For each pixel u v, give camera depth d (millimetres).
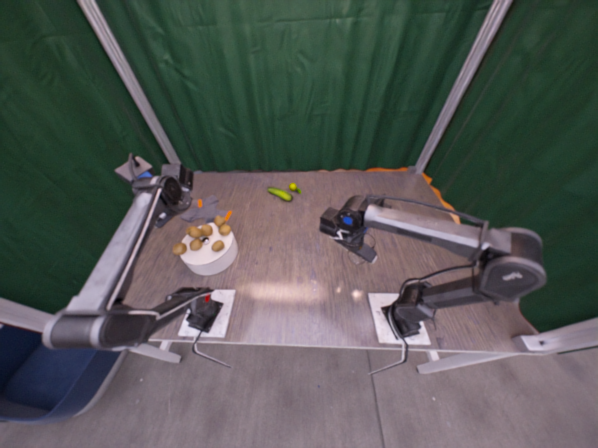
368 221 421
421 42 799
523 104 650
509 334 599
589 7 496
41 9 622
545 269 586
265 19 759
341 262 791
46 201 634
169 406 1085
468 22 749
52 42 657
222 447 974
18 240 574
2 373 1165
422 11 733
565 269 545
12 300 564
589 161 492
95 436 1018
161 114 1027
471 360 771
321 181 1169
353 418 1025
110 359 1135
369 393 1089
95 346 274
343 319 646
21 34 580
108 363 1125
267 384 1133
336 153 1153
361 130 1060
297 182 1172
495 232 324
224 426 1024
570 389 1067
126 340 312
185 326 639
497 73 724
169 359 1119
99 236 805
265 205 1044
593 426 973
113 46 796
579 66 523
